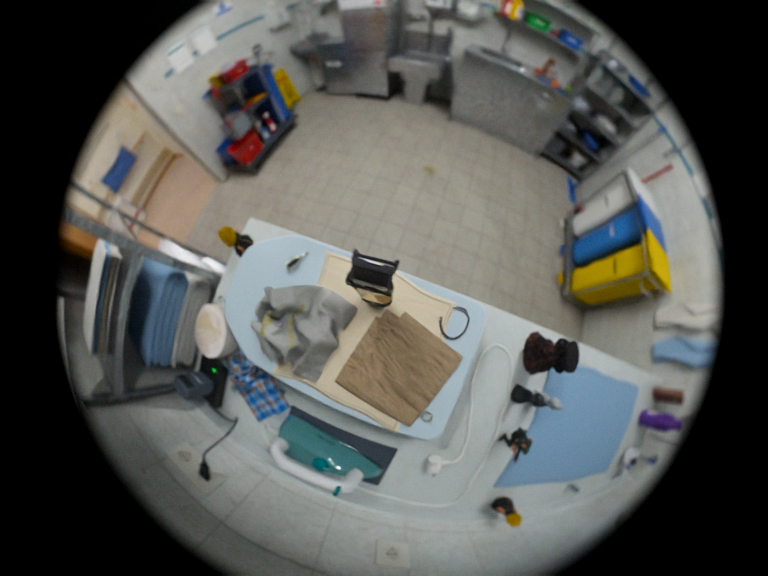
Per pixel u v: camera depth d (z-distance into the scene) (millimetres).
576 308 1372
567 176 1707
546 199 1609
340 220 1540
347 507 313
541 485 342
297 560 106
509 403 427
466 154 1703
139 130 941
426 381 360
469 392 439
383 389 357
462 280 1433
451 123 1818
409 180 1619
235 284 407
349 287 404
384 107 1883
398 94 1962
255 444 393
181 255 585
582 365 436
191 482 147
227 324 418
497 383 441
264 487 269
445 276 1440
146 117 836
